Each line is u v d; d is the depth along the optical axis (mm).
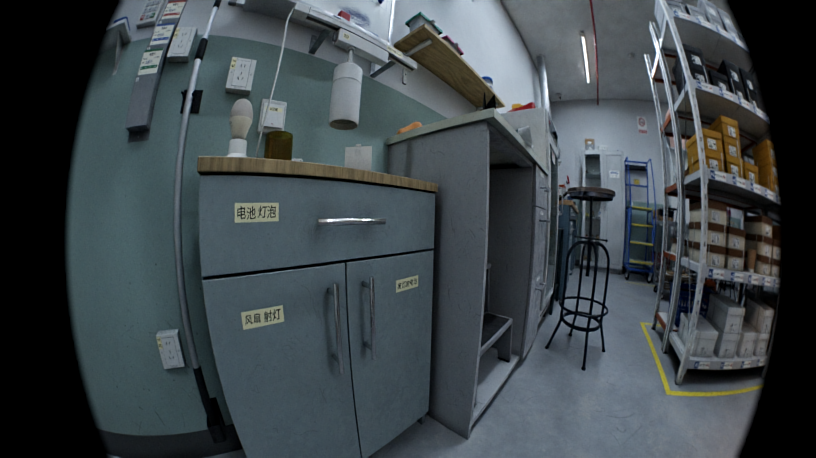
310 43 604
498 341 1104
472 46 1427
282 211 375
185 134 320
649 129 2561
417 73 1026
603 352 1096
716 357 337
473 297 683
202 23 289
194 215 400
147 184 258
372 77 826
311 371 431
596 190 981
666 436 349
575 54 2393
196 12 254
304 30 581
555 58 2658
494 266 1202
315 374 438
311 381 430
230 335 297
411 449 666
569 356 1146
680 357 586
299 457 390
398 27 901
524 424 738
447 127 708
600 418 639
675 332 781
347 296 500
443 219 749
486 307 1150
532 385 964
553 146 1453
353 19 708
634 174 2931
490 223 1209
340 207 473
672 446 287
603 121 3270
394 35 890
